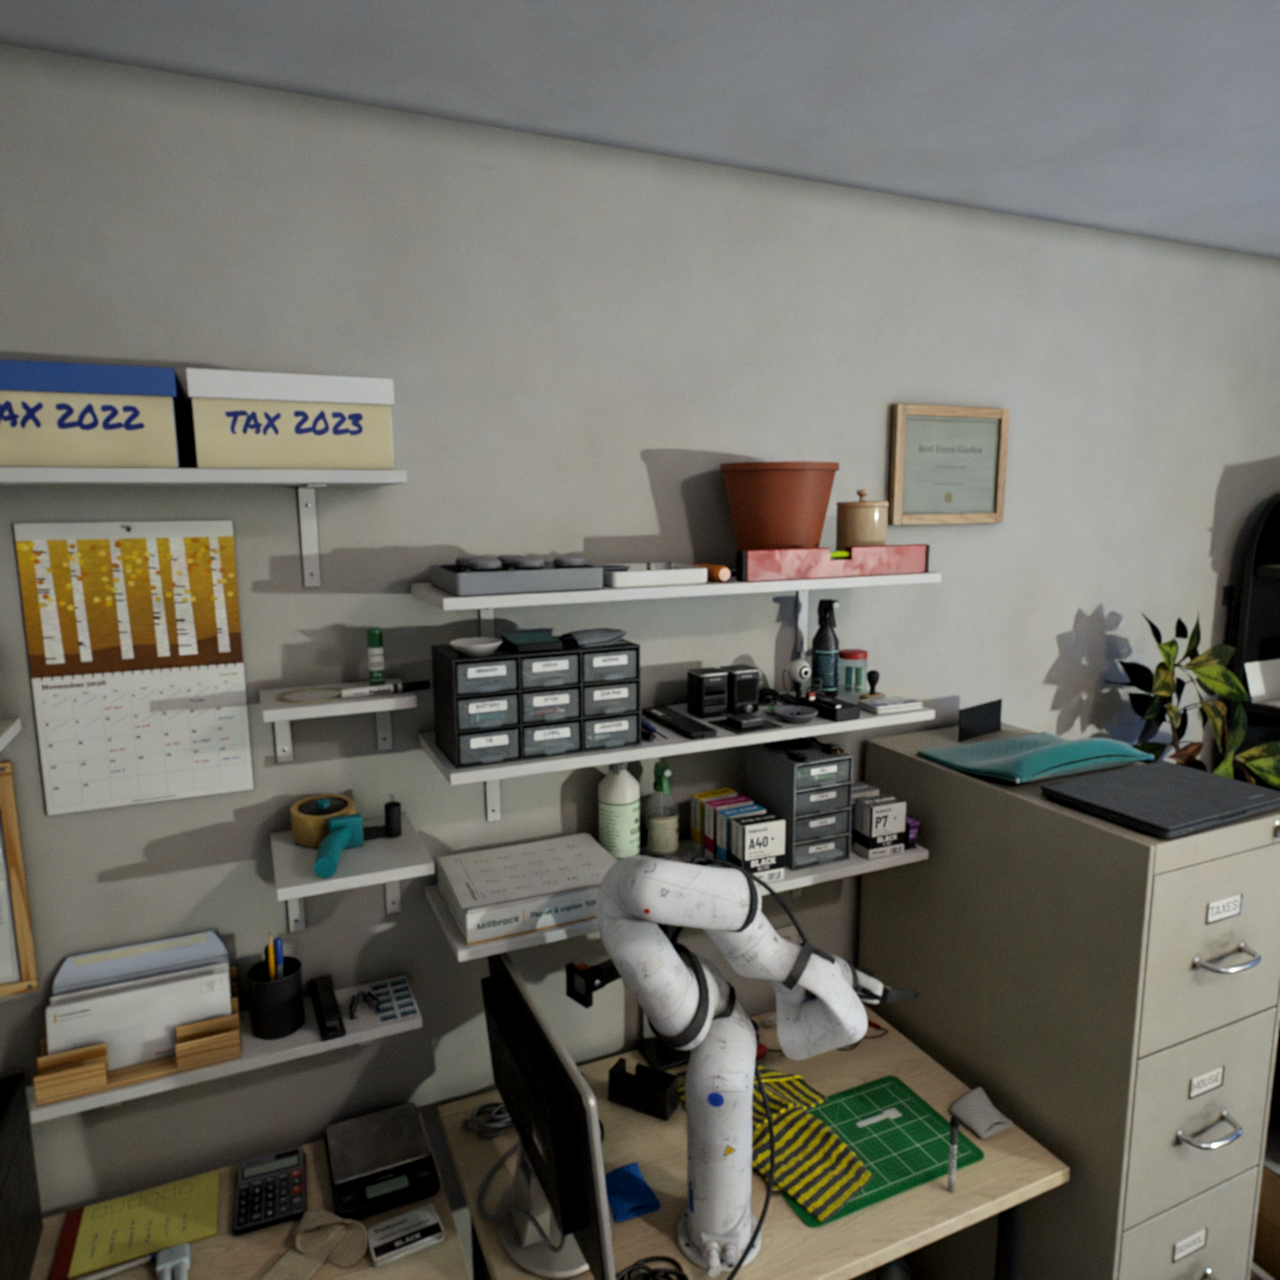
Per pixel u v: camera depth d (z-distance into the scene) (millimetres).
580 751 1416
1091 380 2093
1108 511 2178
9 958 1327
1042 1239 1580
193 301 1314
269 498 1394
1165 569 2295
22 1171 1281
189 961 1426
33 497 1266
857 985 1458
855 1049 1795
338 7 1100
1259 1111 1563
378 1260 1289
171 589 1351
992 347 1955
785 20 1137
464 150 1442
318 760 1481
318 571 1435
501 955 1430
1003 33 1172
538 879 1468
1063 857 1480
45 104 1210
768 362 1728
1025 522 2068
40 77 1204
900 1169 1469
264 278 1349
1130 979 1381
